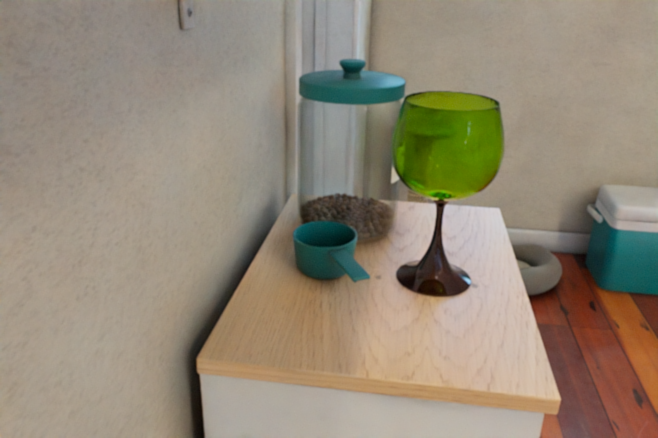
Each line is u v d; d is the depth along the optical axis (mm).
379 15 2264
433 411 475
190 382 542
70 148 321
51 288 313
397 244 690
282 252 666
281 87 822
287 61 836
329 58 1707
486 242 700
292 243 688
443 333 523
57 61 303
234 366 481
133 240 405
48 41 294
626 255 2148
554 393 451
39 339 306
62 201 317
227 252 626
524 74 2267
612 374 1754
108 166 363
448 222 753
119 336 395
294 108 863
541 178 2413
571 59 2221
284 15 807
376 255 663
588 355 1839
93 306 358
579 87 2255
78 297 340
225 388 499
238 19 602
